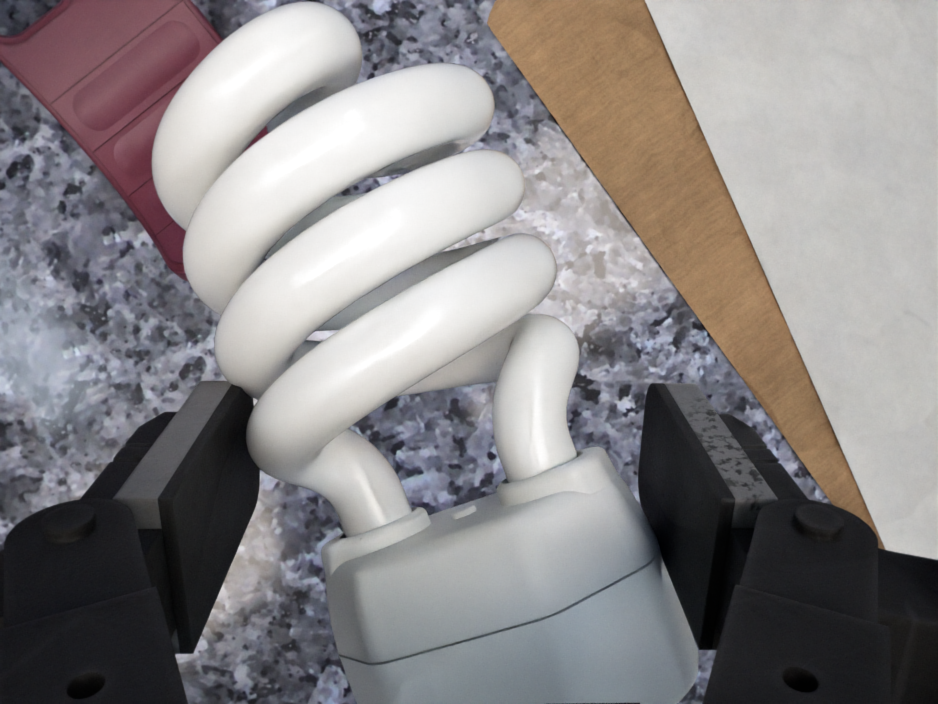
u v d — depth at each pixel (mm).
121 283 352
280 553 361
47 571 76
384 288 144
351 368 100
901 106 372
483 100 117
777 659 60
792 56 368
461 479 366
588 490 112
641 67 364
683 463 108
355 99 103
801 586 76
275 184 102
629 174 365
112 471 103
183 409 111
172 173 112
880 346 375
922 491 379
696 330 371
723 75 365
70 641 60
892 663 82
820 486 377
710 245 369
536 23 359
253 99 104
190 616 97
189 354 355
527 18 359
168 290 354
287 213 105
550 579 105
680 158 367
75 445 353
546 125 363
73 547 79
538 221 364
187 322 355
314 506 362
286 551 361
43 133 347
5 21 345
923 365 377
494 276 105
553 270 118
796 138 369
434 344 101
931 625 79
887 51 371
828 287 372
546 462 116
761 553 81
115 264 352
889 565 88
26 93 346
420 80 107
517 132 362
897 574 86
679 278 368
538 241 119
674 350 371
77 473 354
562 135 364
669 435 115
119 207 351
